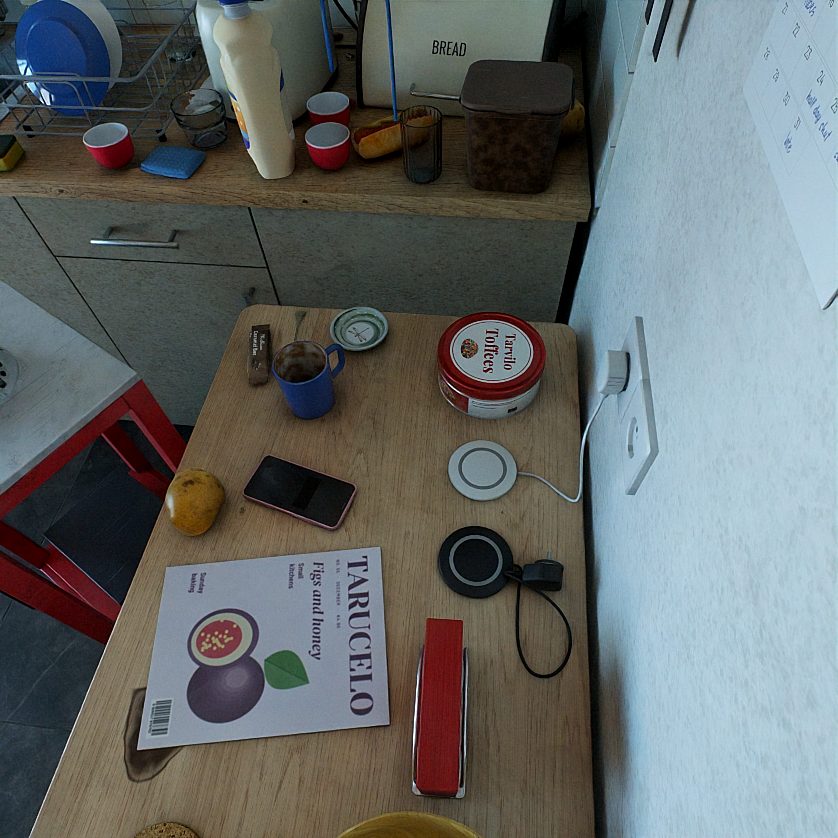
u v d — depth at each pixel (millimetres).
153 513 1299
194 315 1299
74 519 1298
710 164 460
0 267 1249
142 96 1176
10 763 1318
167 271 1198
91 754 654
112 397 852
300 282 1177
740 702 342
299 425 894
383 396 919
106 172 1030
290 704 670
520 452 852
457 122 1078
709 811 371
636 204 691
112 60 1092
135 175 1022
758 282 362
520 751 640
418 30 1022
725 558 377
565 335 976
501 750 641
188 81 1204
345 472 844
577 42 1235
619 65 821
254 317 1027
